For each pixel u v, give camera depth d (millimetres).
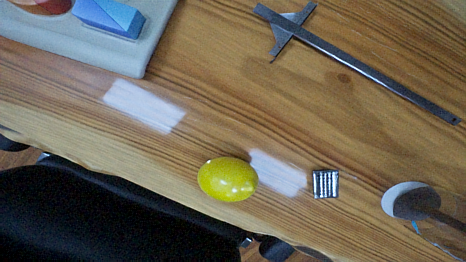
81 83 195
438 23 181
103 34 167
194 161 212
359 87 194
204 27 183
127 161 213
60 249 213
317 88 195
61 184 282
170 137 207
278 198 222
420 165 212
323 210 225
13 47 188
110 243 238
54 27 167
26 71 192
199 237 309
